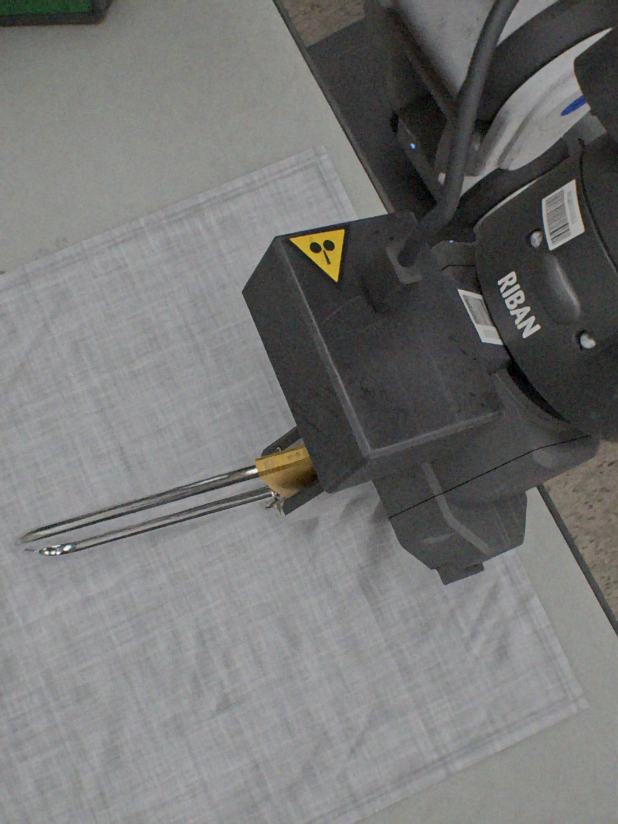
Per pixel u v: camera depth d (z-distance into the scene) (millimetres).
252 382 480
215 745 453
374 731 458
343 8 1446
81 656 456
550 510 482
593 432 330
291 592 466
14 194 489
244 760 453
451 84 768
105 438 472
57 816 445
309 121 504
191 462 473
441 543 366
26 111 496
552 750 463
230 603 464
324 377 276
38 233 487
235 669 459
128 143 496
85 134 496
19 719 450
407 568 471
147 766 450
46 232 487
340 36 1256
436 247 359
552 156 1067
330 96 508
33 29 503
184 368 479
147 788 449
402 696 461
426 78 848
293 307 281
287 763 454
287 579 467
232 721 456
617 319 300
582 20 709
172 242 489
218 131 500
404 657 464
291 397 296
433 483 361
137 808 447
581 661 470
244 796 451
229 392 479
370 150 1235
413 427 274
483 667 466
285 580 467
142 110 499
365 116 1242
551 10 702
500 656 467
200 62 505
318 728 457
